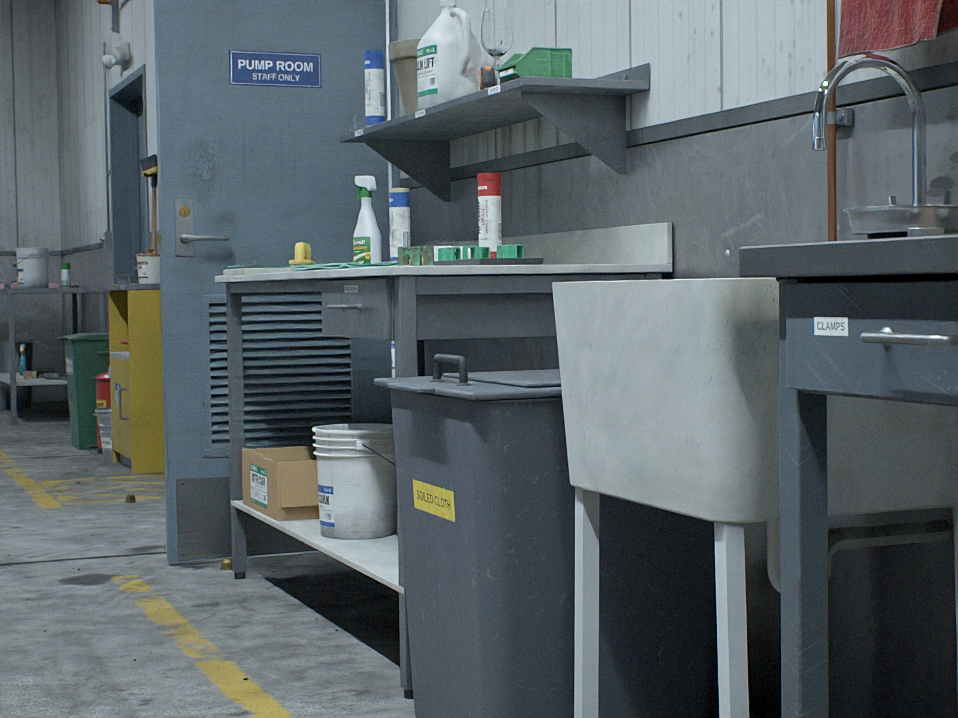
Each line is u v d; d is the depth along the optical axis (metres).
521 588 2.821
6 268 12.915
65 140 12.659
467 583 2.878
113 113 10.533
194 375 5.054
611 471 2.535
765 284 2.220
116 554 5.296
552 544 2.836
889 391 1.828
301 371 5.188
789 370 2.018
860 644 2.935
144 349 7.651
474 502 2.817
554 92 3.641
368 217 4.458
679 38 3.491
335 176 5.209
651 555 2.912
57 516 6.226
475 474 2.806
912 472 2.342
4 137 12.874
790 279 2.036
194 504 5.067
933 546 2.730
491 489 2.792
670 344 2.318
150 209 9.362
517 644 2.827
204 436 5.068
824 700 2.059
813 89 3.022
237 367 4.774
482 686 2.850
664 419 2.356
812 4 3.016
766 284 2.220
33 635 4.052
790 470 2.049
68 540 5.613
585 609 2.694
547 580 2.839
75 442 8.986
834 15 2.911
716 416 2.227
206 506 5.082
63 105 12.705
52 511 6.373
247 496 4.655
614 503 2.876
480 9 4.548
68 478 7.512
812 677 2.051
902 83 2.621
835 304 1.921
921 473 2.348
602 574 2.878
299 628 4.090
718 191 3.357
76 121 12.063
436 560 3.022
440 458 2.959
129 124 10.574
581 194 3.971
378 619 4.187
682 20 3.476
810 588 2.046
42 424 10.680
